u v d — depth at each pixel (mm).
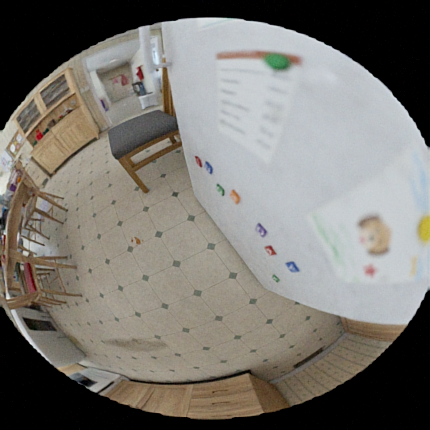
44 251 746
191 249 811
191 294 708
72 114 629
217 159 311
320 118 65
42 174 951
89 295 650
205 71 100
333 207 117
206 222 872
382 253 58
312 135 89
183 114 281
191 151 427
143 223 874
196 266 773
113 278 727
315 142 92
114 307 639
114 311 625
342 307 131
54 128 559
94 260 767
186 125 317
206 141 293
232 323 627
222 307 674
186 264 778
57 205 775
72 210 932
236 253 798
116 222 879
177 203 923
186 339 574
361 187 71
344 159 74
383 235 56
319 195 130
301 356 392
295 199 174
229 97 130
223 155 275
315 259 189
